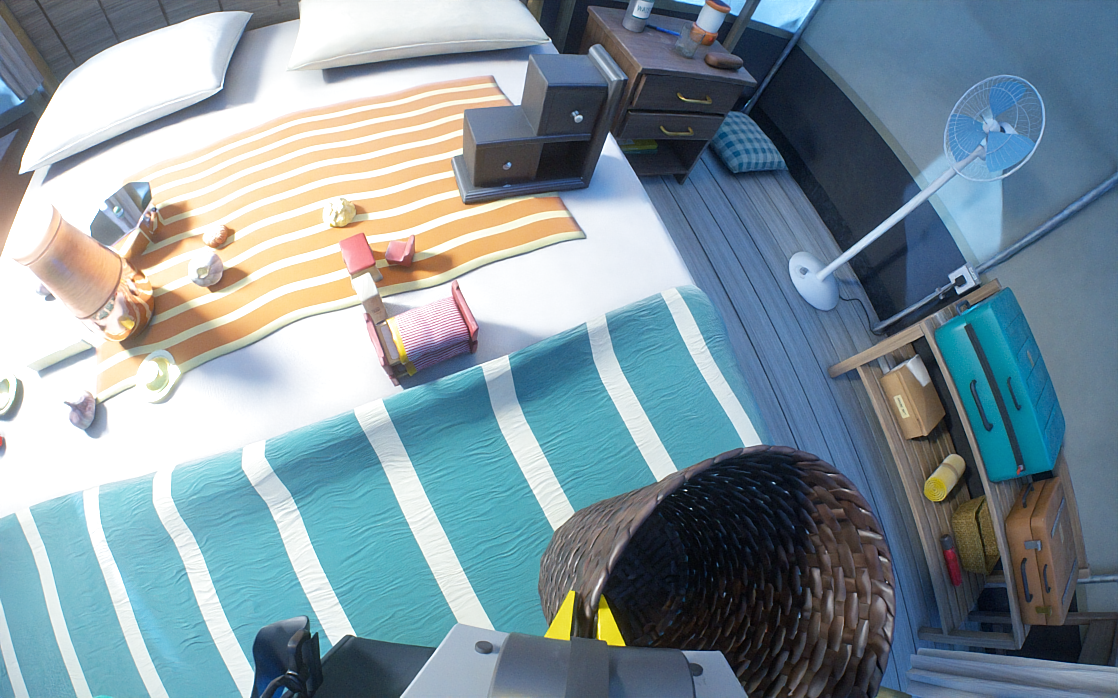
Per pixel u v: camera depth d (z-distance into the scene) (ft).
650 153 4.939
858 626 0.785
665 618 1.505
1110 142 1.640
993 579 3.386
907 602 3.650
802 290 4.989
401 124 2.224
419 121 2.263
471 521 1.509
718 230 5.079
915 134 3.874
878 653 0.688
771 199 5.699
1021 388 2.387
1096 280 2.187
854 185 5.042
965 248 3.707
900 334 3.567
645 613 1.499
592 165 2.141
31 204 1.362
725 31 4.688
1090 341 2.334
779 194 5.809
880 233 4.006
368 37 2.116
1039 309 2.942
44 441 1.040
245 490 1.243
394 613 1.302
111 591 0.943
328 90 2.240
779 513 1.075
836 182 5.330
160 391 1.340
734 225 5.205
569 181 2.234
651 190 5.069
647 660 0.278
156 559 1.077
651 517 1.665
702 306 2.128
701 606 1.426
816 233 5.676
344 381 1.610
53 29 1.206
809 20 4.476
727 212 5.276
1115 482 2.043
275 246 1.745
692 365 2.004
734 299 4.677
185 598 1.069
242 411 1.443
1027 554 2.310
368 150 2.093
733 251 5.013
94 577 0.928
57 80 1.554
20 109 1.543
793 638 0.960
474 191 2.050
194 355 1.451
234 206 1.768
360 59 2.232
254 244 1.721
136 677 0.835
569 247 2.131
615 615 1.471
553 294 1.998
